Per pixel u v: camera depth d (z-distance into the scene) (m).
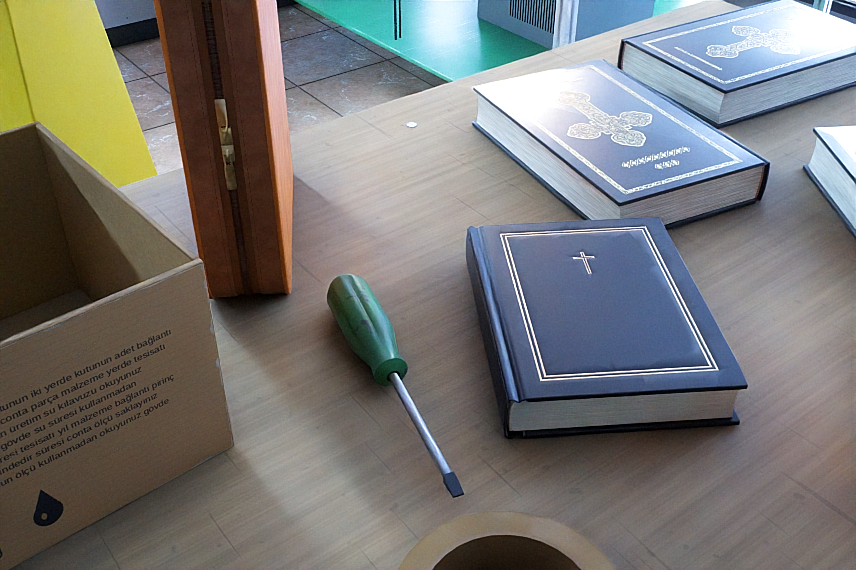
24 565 0.480
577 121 0.792
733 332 0.629
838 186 0.751
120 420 0.480
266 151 0.573
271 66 0.603
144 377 0.478
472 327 0.633
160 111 2.774
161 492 0.518
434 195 0.770
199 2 0.517
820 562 0.482
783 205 0.757
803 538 0.494
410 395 0.580
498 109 0.816
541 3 2.524
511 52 2.547
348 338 0.597
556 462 0.535
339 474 0.528
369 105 2.808
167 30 0.523
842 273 0.682
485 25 2.703
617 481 0.524
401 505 0.510
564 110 0.809
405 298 0.659
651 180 0.714
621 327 0.582
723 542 0.491
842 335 0.626
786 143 0.841
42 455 0.458
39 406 0.444
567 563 0.428
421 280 0.676
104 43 1.800
